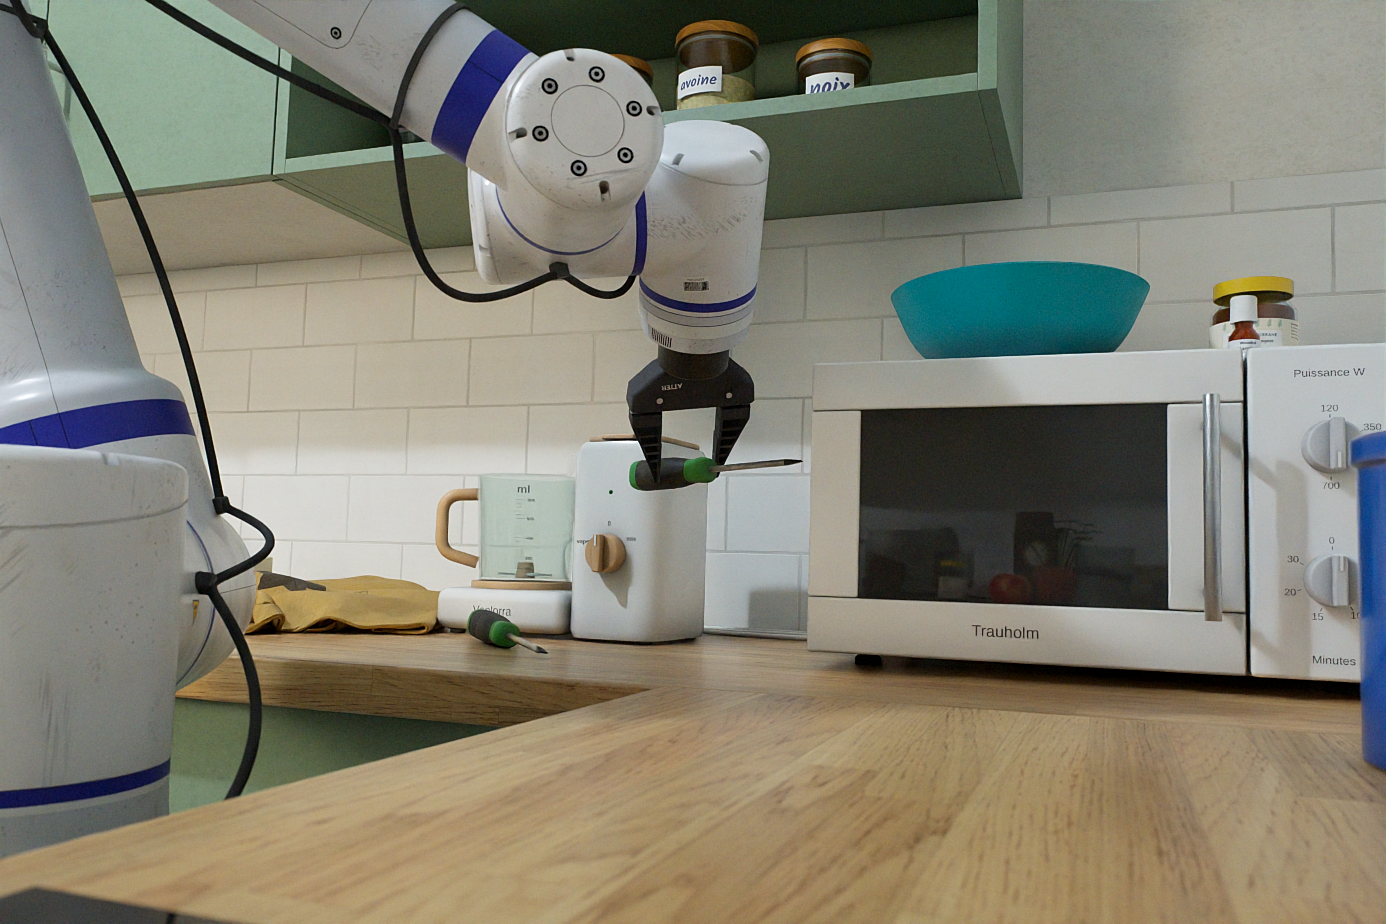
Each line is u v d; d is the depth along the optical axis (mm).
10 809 524
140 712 577
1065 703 751
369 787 423
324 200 1418
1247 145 1259
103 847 329
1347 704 793
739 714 652
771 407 1423
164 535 595
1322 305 1211
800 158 1223
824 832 372
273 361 1714
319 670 892
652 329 928
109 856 320
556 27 1424
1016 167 1249
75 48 1463
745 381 993
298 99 1343
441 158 1255
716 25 1275
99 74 1443
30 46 779
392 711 864
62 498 544
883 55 1396
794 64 1438
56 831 536
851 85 1245
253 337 1732
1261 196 1242
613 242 829
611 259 846
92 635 552
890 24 1391
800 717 647
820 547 957
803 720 635
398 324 1638
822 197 1352
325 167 1299
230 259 1724
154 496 586
